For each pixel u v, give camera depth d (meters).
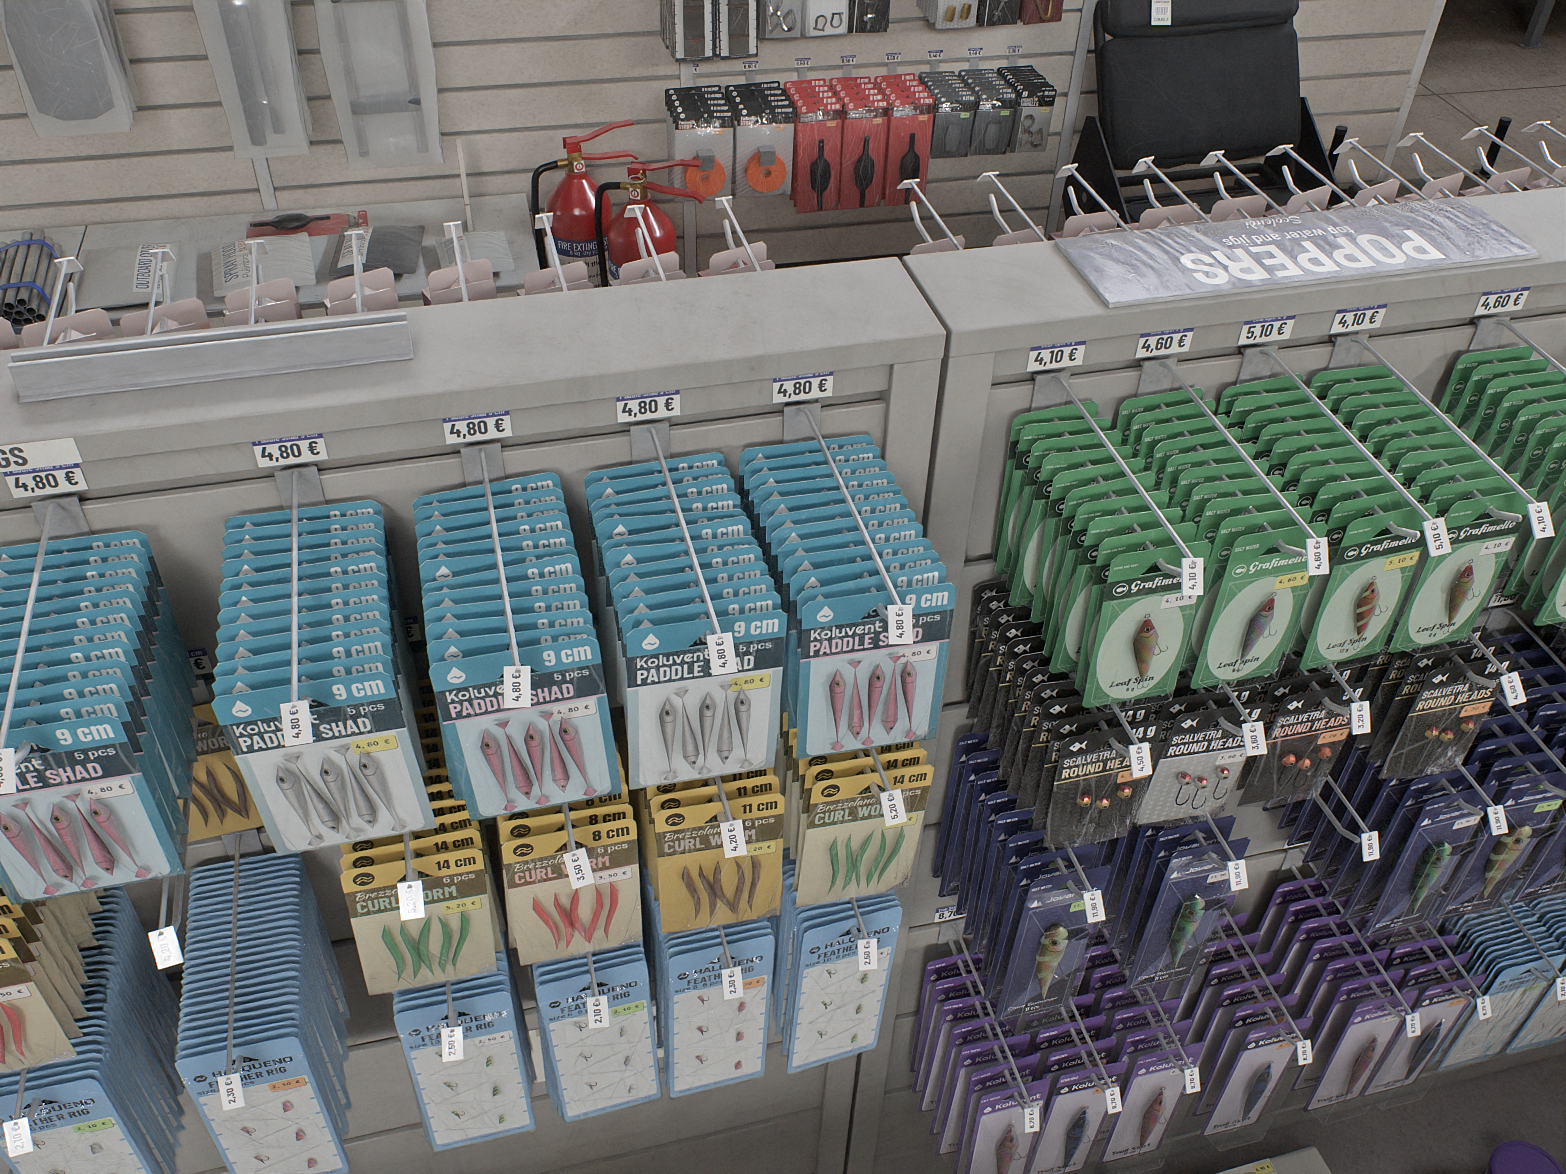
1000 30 3.233
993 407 0.850
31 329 0.875
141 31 2.827
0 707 0.642
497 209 3.166
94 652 0.668
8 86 2.839
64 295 2.834
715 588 0.709
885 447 0.842
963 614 0.966
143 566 0.735
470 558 0.721
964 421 0.843
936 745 1.046
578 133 3.171
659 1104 1.304
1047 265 0.857
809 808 0.808
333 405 0.724
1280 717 0.870
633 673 0.698
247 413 0.716
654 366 0.760
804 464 0.804
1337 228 0.898
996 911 1.011
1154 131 3.048
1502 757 1.053
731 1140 1.389
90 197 3.022
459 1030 0.816
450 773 0.733
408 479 0.774
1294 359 0.888
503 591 0.677
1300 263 0.861
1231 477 0.809
